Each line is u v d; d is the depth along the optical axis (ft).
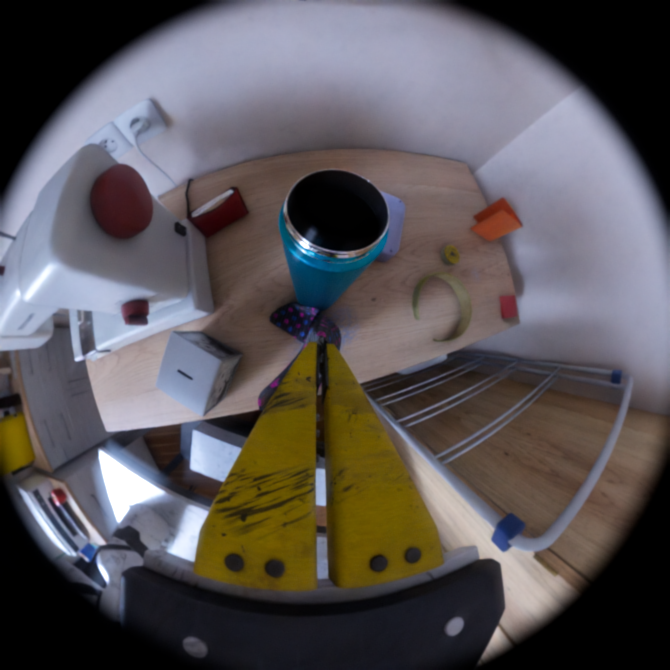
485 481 0.846
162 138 0.580
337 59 0.416
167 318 0.819
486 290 1.309
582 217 0.641
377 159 1.167
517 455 0.891
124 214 0.291
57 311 1.317
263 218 1.083
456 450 1.254
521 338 1.713
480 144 1.056
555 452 0.695
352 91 0.659
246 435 2.750
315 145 1.134
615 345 0.596
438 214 1.238
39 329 0.321
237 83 0.453
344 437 0.201
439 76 0.464
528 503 0.529
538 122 0.506
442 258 1.234
